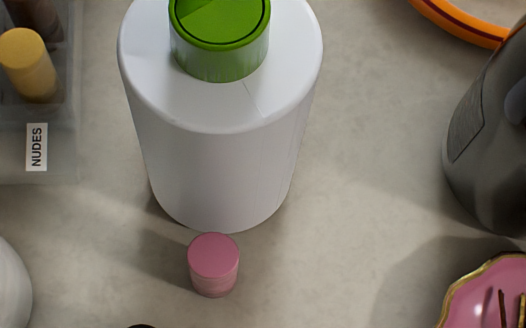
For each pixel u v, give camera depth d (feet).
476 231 1.789
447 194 1.802
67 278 1.751
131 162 1.800
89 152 1.802
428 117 1.833
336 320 1.747
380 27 1.869
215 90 1.194
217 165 1.324
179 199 1.571
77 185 1.788
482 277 1.714
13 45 1.580
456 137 1.668
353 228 1.784
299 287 1.759
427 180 1.807
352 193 1.798
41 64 1.598
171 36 1.144
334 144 1.817
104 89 1.828
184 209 1.626
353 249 1.776
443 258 1.776
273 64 1.203
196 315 1.743
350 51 1.857
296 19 1.218
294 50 1.209
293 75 1.202
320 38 1.217
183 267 1.761
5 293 1.503
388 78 1.847
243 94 1.194
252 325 1.742
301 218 1.786
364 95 1.839
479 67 1.857
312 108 1.831
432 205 1.797
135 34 1.209
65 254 1.760
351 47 1.859
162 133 1.251
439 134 1.827
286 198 1.793
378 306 1.755
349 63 1.852
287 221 1.784
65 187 1.786
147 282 1.753
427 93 1.843
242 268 1.763
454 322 1.711
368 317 1.750
